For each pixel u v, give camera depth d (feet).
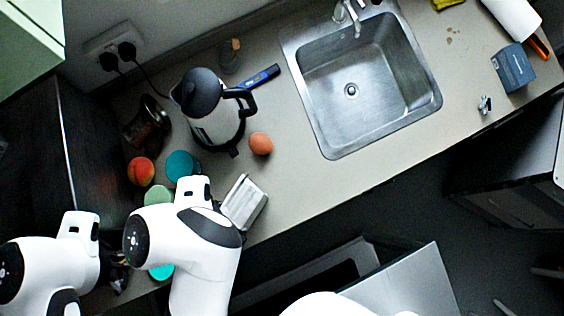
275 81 2.972
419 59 2.972
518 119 3.926
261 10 2.900
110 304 2.626
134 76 2.877
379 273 2.654
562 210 3.587
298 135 2.870
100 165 2.330
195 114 2.175
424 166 5.743
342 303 0.867
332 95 3.502
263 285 5.003
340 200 2.753
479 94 2.903
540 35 3.021
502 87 2.912
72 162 1.953
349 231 5.567
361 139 2.838
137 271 2.679
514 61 2.719
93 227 1.490
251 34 3.072
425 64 2.960
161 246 1.228
